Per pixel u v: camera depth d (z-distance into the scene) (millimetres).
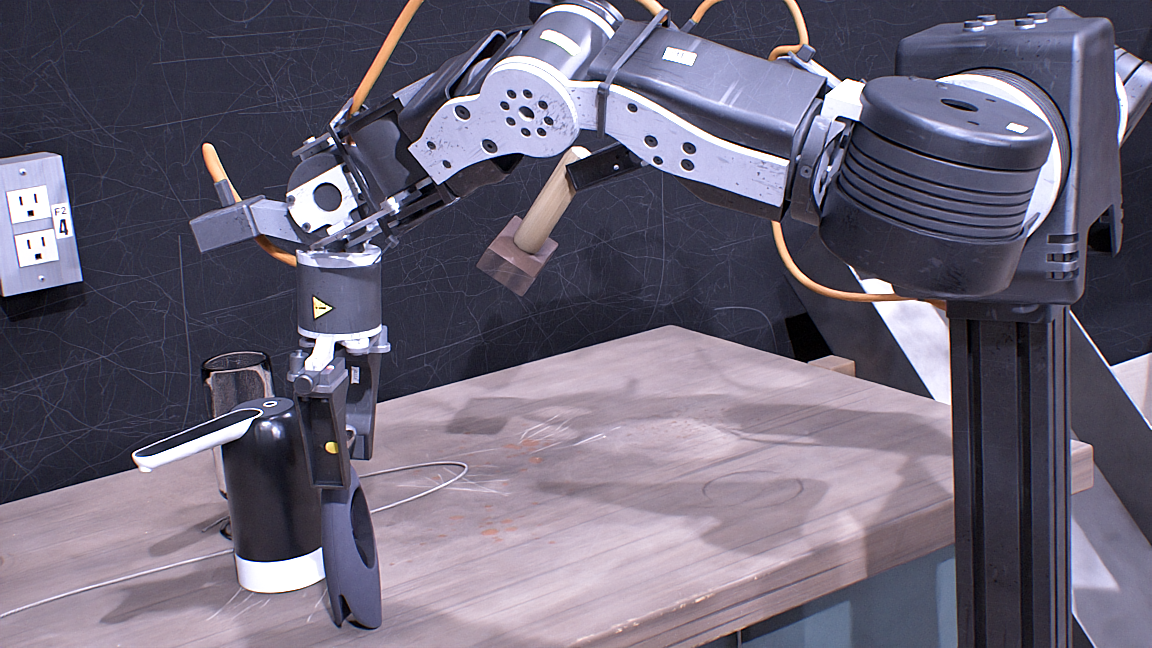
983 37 913
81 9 1430
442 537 1272
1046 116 873
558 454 1437
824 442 1405
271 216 1046
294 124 1560
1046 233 896
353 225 981
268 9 1526
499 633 1096
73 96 1439
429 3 1619
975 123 790
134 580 1244
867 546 1211
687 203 1843
